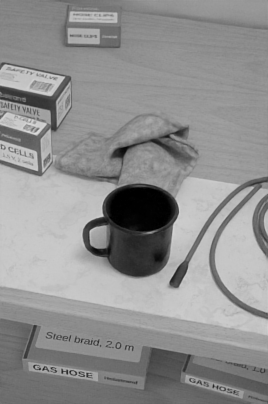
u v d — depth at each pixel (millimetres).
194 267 1022
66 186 1122
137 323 961
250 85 1300
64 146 1185
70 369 1605
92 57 1346
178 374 1640
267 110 1255
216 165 1162
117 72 1318
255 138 1207
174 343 965
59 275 1008
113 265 1010
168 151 1173
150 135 1126
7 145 1119
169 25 1420
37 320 992
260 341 946
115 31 1345
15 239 1049
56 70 1318
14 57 1341
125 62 1338
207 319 965
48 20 1423
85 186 1123
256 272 1018
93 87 1287
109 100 1265
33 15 1433
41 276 1006
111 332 976
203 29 1413
